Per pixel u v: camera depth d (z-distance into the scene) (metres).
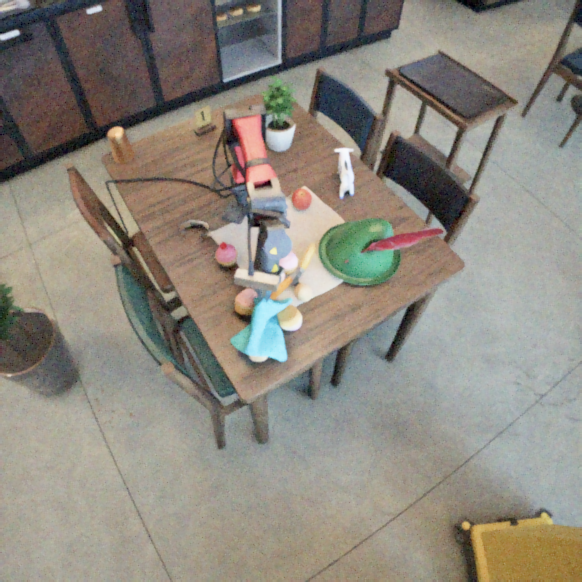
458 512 1.605
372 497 1.641
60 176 2.543
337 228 1.349
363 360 1.941
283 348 1.123
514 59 3.301
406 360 1.941
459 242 2.290
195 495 1.641
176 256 1.302
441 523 1.586
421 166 1.421
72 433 1.754
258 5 2.692
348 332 1.176
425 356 1.951
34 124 2.321
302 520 1.598
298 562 1.520
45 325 1.687
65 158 2.628
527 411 1.812
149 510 1.607
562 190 2.516
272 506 1.624
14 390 1.845
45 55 2.083
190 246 1.321
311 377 1.637
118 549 1.529
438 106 1.766
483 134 2.769
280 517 1.603
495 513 1.599
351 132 1.649
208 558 1.523
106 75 2.354
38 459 1.693
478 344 1.981
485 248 2.271
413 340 1.992
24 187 2.500
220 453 1.727
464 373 1.907
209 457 1.718
